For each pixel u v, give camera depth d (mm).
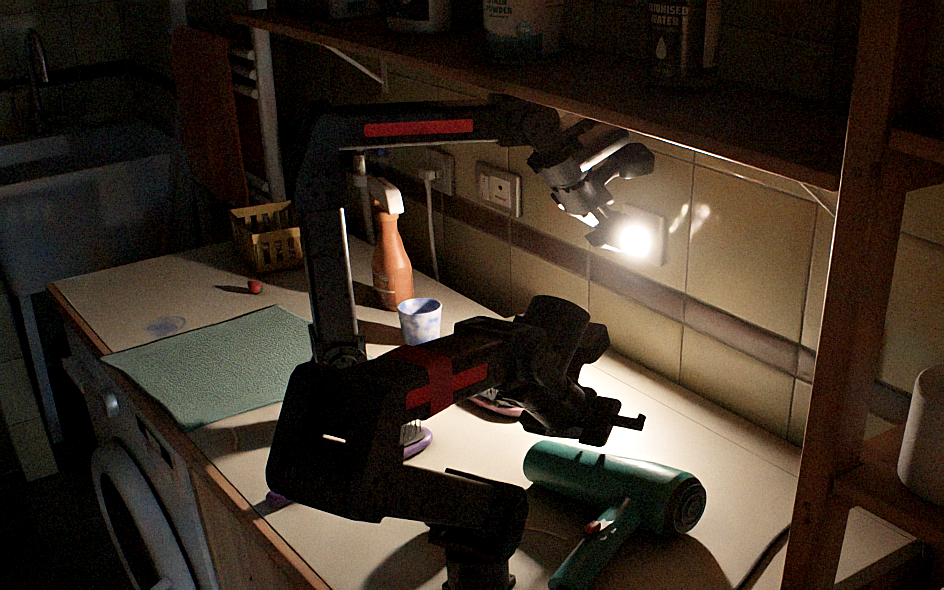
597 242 1362
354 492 772
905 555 1196
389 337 1618
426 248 1936
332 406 806
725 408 1457
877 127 732
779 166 926
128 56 2967
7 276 2578
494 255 1766
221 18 2323
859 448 909
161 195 2725
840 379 848
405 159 1883
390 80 1827
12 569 2382
